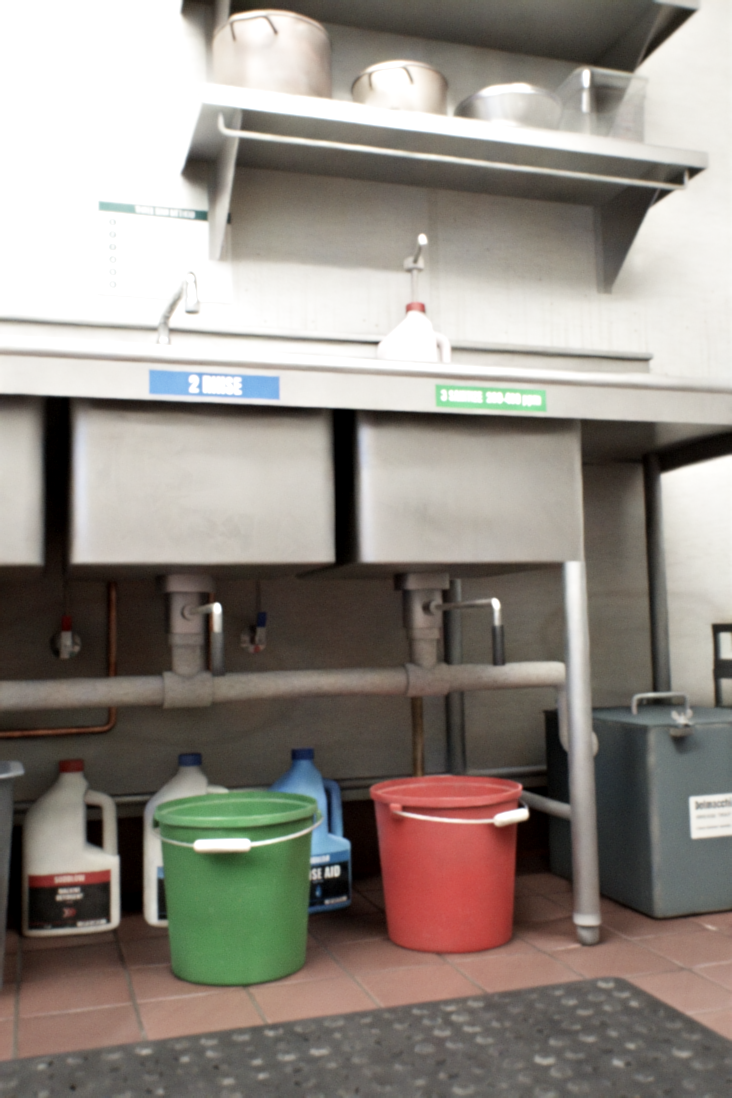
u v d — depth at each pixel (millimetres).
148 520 1527
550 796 2171
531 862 2279
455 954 1646
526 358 2415
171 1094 1154
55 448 2085
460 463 1684
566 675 1716
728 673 2267
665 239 2594
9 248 2113
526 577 2399
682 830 1830
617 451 2371
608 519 2477
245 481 1575
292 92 2018
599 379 1697
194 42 2269
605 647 2445
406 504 1650
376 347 2304
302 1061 1235
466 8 2322
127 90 2215
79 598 2096
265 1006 1437
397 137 2157
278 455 1593
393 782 1858
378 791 1814
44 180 2146
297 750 1954
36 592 2072
